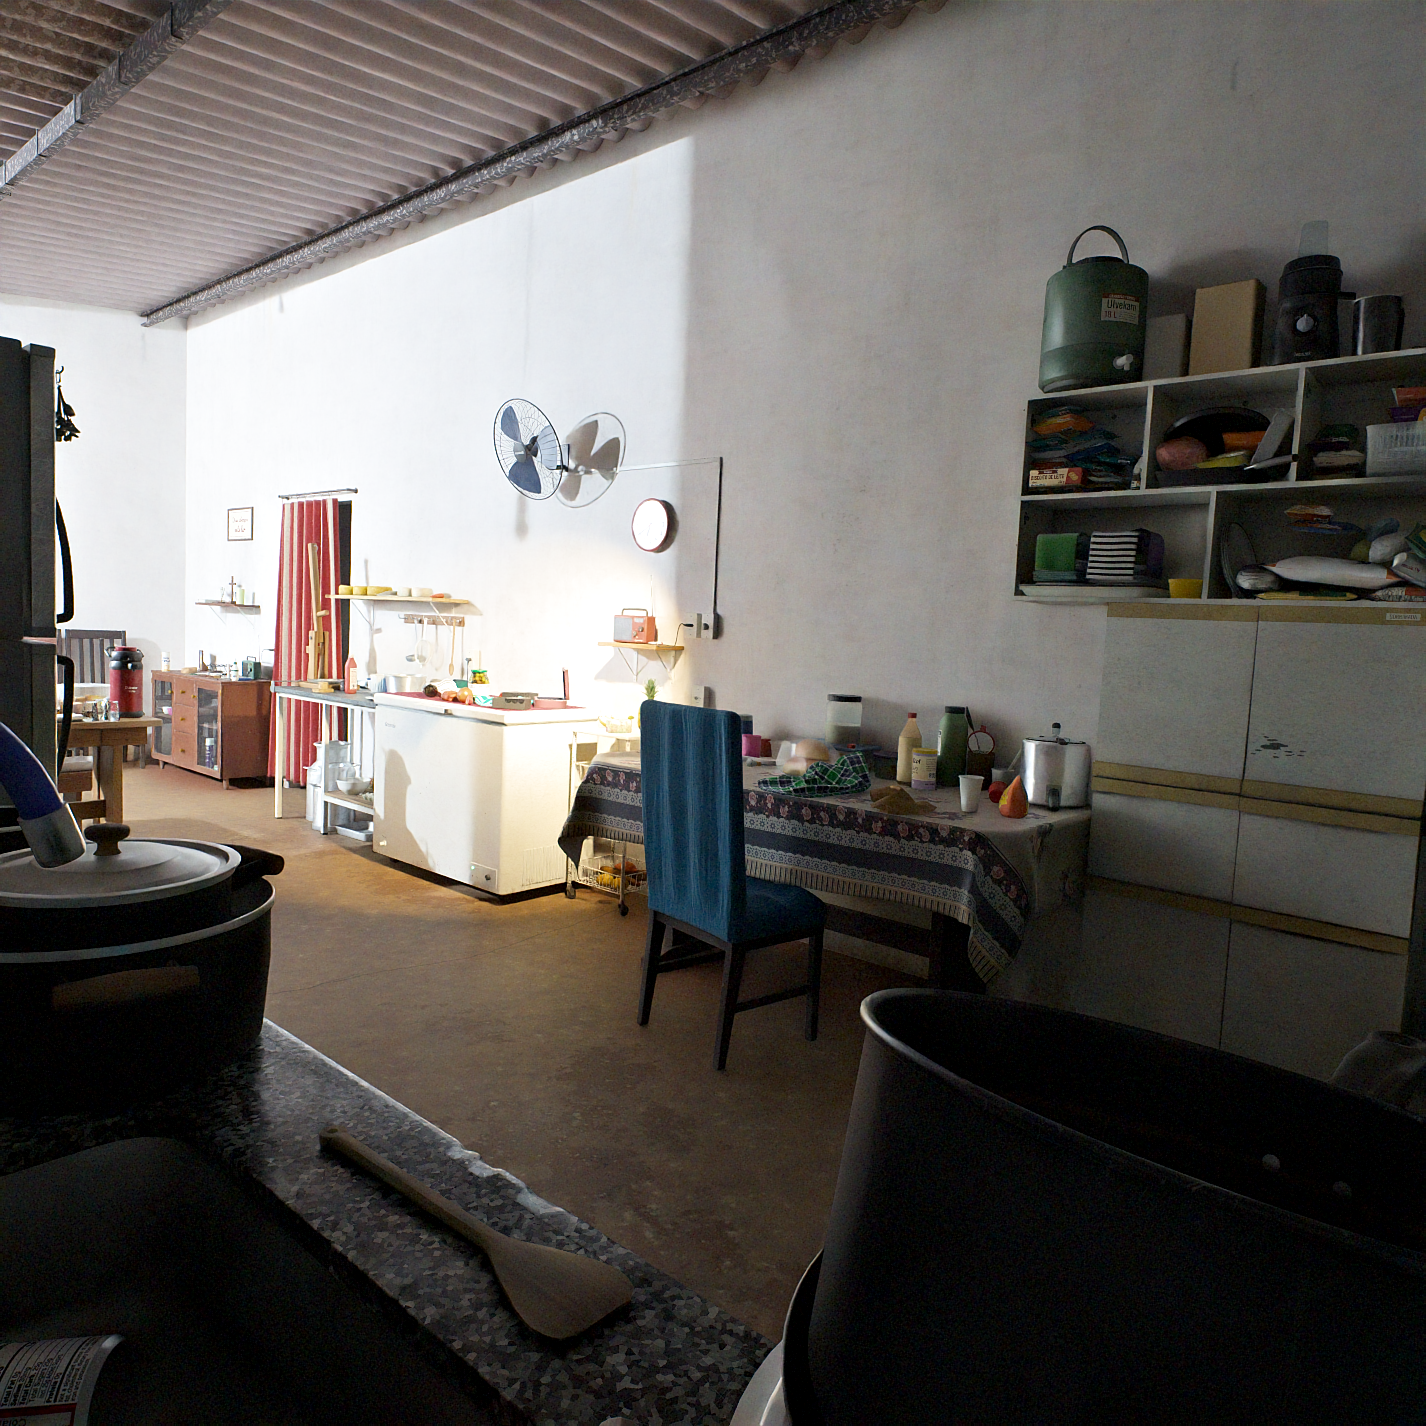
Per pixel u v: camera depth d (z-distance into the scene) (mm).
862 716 4142
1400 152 2884
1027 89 3605
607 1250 635
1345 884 2727
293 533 7168
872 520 4083
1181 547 3300
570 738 4898
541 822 4806
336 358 6858
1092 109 3455
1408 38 2864
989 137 3705
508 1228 653
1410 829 2611
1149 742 3067
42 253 6591
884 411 4032
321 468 7036
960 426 3815
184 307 7635
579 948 4151
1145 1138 397
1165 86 3297
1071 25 3495
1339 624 2729
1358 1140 362
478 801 4760
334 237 6233
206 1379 725
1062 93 3522
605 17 3885
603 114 4611
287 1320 686
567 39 4008
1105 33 3419
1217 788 2924
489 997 3571
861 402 4102
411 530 6310
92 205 5720
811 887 3248
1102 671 3487
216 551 8211
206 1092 816
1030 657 3658
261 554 7681
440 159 5193
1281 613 2819
